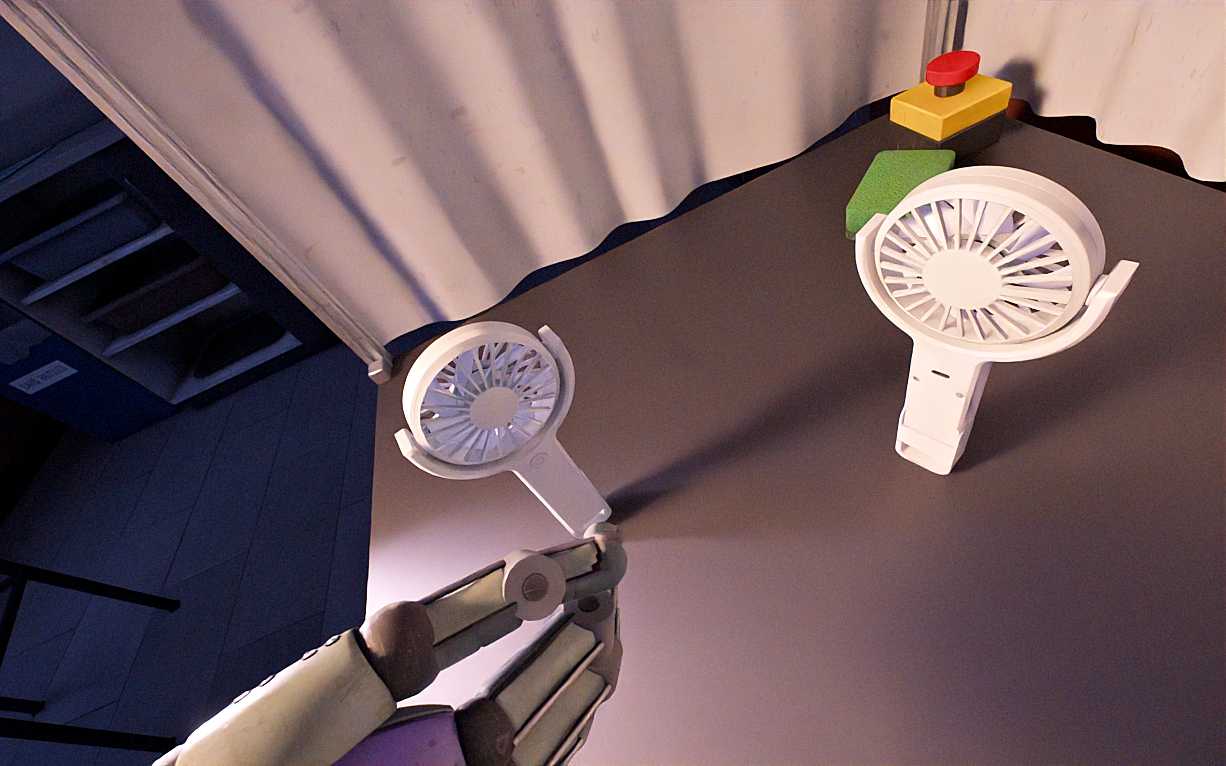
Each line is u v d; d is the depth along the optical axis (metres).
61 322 1.778
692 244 0.537
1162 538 0.255
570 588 0.137
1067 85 0.453
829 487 0.327
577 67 0.480
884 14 0.529
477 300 0.580
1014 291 0.193
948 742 0.234
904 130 0.489
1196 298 0.324
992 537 0.279
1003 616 0.256
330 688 0.109
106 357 1.876
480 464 0.275
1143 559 0.252
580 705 0.149
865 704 0.253
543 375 0.265
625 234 1.907
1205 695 0.217
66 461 2.267
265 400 2.023
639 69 0.482
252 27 0.382
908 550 0.289
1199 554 0.246
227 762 0.098
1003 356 0.218
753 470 0.352
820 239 0.476
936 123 0.448
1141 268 0.350
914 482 0.311
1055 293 0.185
